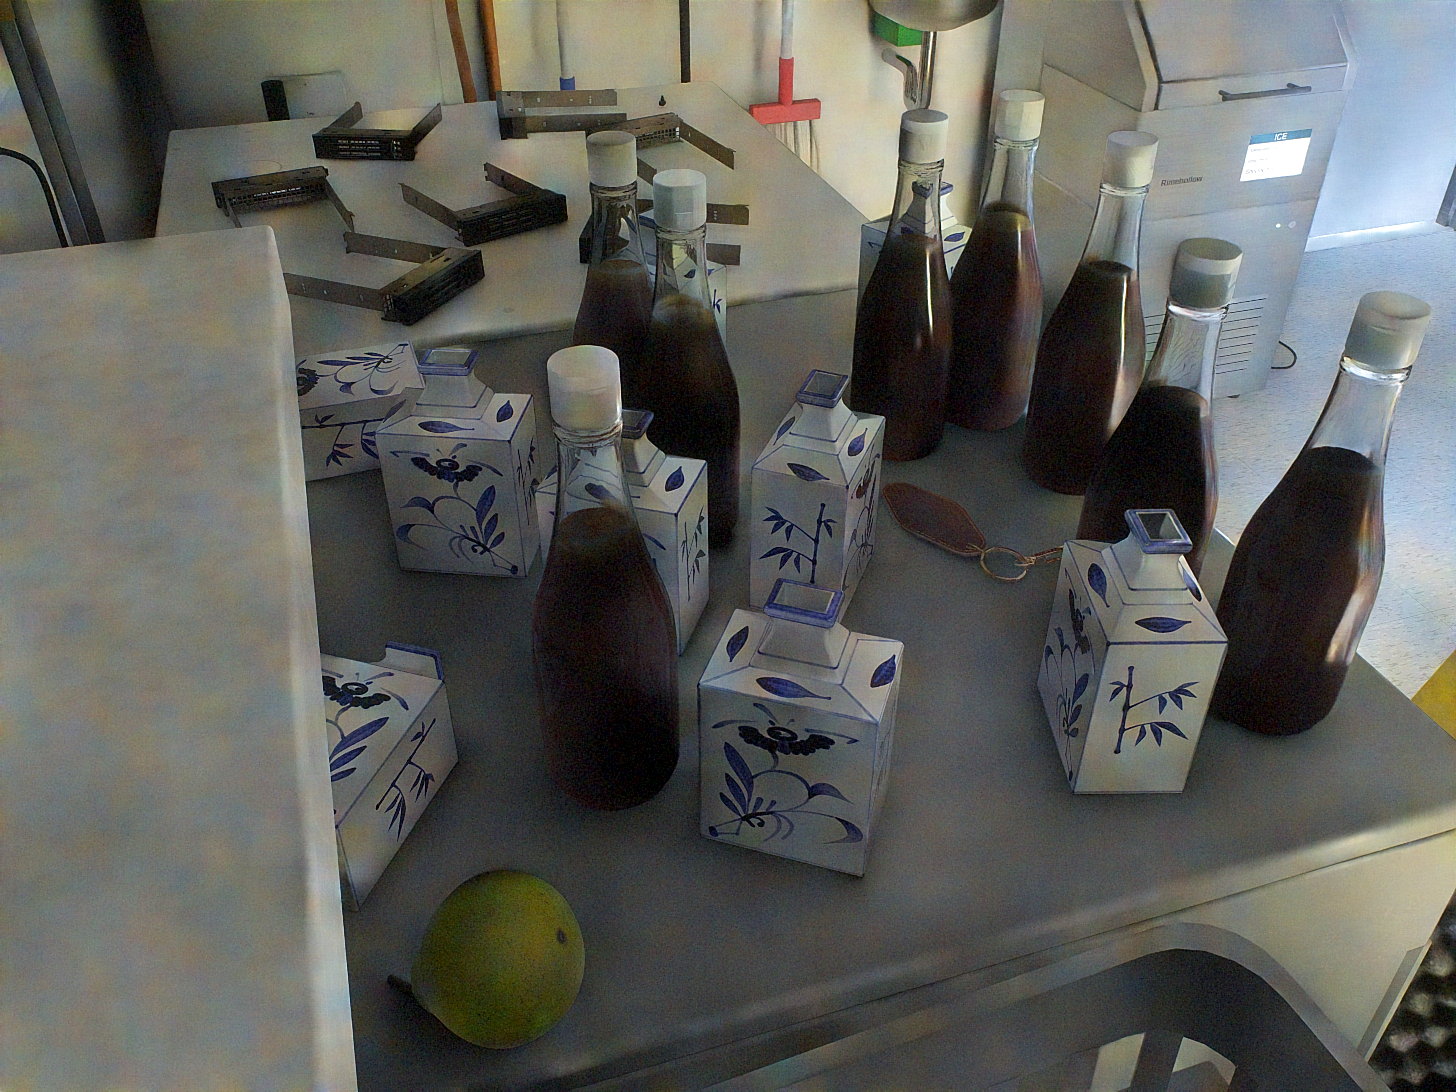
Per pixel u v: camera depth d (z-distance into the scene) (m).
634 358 0.800
